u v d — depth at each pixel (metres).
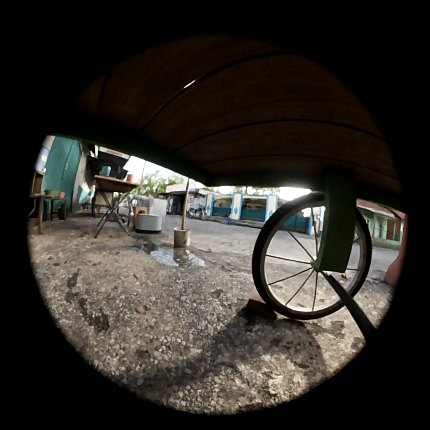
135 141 0.181
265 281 0.379
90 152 2.169
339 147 0.105
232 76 0.060
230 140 0.215
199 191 9.351
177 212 12.499
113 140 0.133
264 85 0.064
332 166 0.173
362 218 0.169
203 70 0.052
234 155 0.282
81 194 2.674
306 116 0.088
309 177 0.267
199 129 0.183
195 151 0.279
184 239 1.227
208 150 0.270
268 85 0.062
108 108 0.067
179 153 0.291
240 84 0.071
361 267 0.160
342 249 0.165
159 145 0.238
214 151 0.273
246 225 6.702
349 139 0.071
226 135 0.198
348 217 0.158
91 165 3.016
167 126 0.166
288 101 0.077
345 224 0.163
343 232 0.167
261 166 0.317
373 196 0.120
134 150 0.187
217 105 0.117
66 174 0.964
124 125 0.129
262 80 0.057
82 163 1.861
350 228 0.154
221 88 0.082
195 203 9.323
